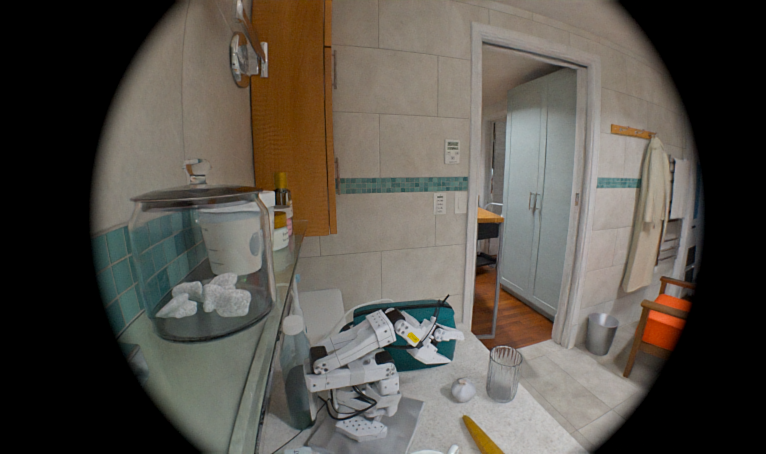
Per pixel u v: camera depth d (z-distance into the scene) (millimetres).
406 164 1328
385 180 1312
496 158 3879
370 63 1203
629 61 1646
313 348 400
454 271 1504
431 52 1269
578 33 1486
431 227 1421
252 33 381
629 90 1679
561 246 2106
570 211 1835
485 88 2944
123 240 179
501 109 3450
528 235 2466
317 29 601
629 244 1916
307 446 414
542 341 1996
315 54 611
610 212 1789
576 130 1737
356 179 1274
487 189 3956
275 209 411
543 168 2245
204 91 340
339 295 1125
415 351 449
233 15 304
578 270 1784
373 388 447
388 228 1357
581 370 1636
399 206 1354
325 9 599
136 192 199
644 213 1770
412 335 429
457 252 1489
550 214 2208
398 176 1327
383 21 1185
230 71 447
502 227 1919
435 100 1315
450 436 439
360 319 603
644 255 1815
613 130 1664
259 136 609
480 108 1386
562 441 400
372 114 1245
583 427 1192
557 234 2143
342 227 1293
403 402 501
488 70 2379
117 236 171
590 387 1474
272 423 455
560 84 1994
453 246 1476
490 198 4147
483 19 1311
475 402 514
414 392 547
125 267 178
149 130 217
